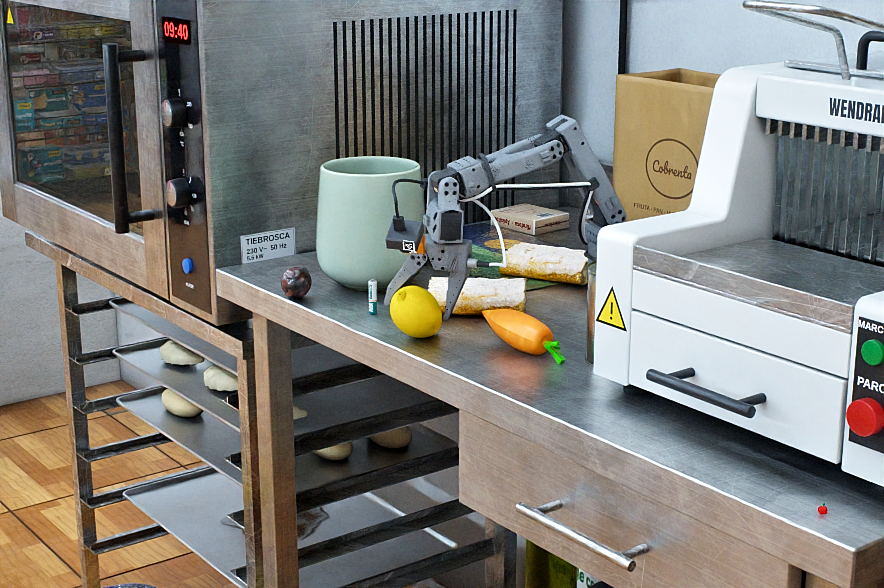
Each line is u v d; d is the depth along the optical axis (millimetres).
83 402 2789
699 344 1371
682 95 1922
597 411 1455
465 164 1641
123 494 2822
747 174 1506
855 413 1218
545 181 2350
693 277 1365
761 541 1235
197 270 2049
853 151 1439
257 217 2034
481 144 2250
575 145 1660
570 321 1753
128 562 3085
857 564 1158
